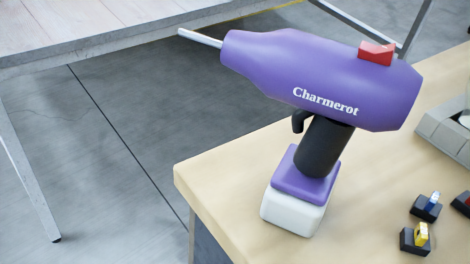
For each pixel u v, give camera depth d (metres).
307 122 0.504
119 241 1.396
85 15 0.996
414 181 0.448
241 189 0.421
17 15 0.969
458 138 0.461
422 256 0.382
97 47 0.977
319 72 0.273
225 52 0.305
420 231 0.370
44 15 0.980
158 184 1.583
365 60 0.269
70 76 2.015
